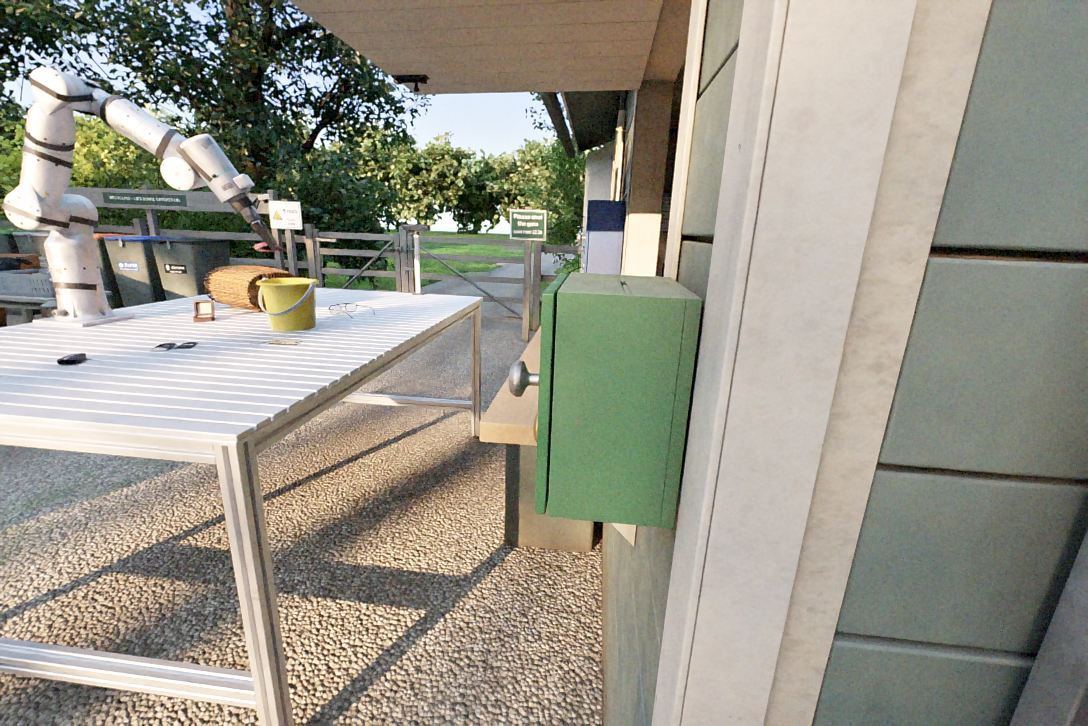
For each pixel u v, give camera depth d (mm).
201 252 5157
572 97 3351
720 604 331
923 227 262
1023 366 276
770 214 262
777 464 300
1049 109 243
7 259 3511
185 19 10053
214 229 6457
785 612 328
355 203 6200
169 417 920
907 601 326
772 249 266
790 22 237
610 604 1220
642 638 610
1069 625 290
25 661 1085
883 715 351
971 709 341
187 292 5185
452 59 1149
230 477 897
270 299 1617
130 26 6644
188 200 5560
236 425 895
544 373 376
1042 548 306
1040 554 307
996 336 273
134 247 5083
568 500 404
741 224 268
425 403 2790
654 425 378
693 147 470
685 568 352
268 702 1035
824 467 304
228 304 1970
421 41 1040
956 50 239
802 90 245
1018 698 335
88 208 1616
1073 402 278
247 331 1629
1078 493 294
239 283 1874
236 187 1515
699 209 421
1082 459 286
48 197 1483
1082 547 286
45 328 1554
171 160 1457
